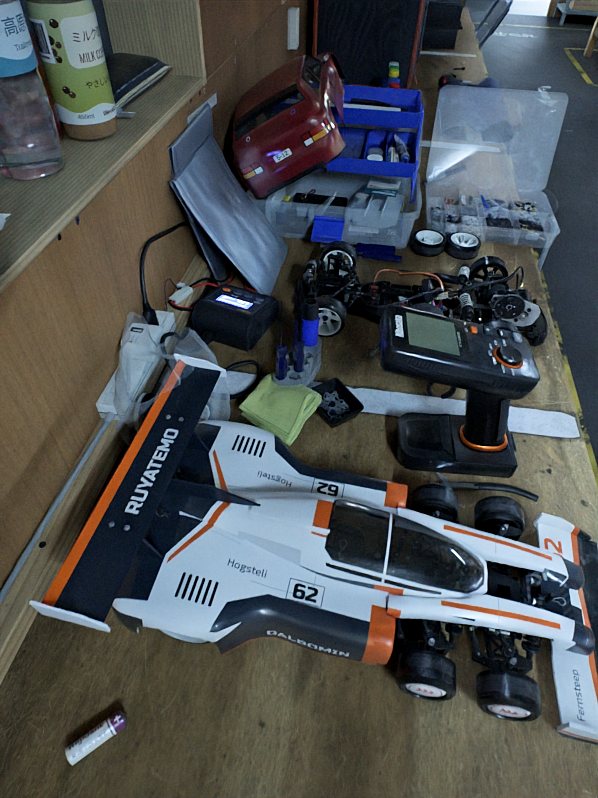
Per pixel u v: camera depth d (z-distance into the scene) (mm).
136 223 671
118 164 597
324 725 448
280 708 457
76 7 539
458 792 418
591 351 1958
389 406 709
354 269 878
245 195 923
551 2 6006
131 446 485
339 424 680
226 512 484
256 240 886
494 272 871
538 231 1001
